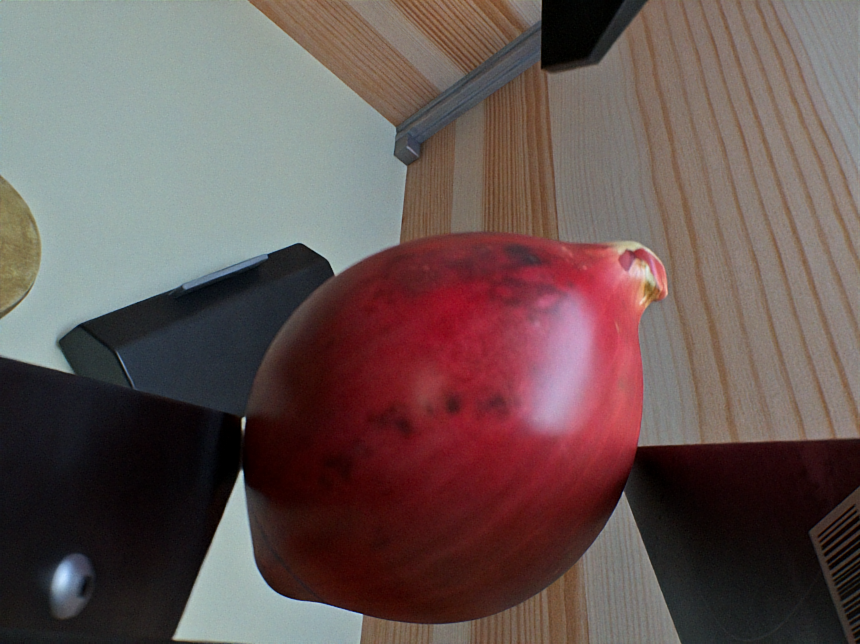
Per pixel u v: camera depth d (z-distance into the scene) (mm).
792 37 593
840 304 461
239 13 825
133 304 535
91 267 565
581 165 714
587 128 734
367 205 879
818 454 73
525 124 820
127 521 76
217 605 542
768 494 82
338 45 892
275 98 819
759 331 493
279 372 112
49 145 576
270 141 785
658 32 723
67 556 63
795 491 77
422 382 99
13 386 52
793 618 75
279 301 624
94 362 503
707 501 98
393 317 105
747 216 544
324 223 804
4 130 551
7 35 583
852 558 66
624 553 489
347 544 104
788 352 471
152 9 720
